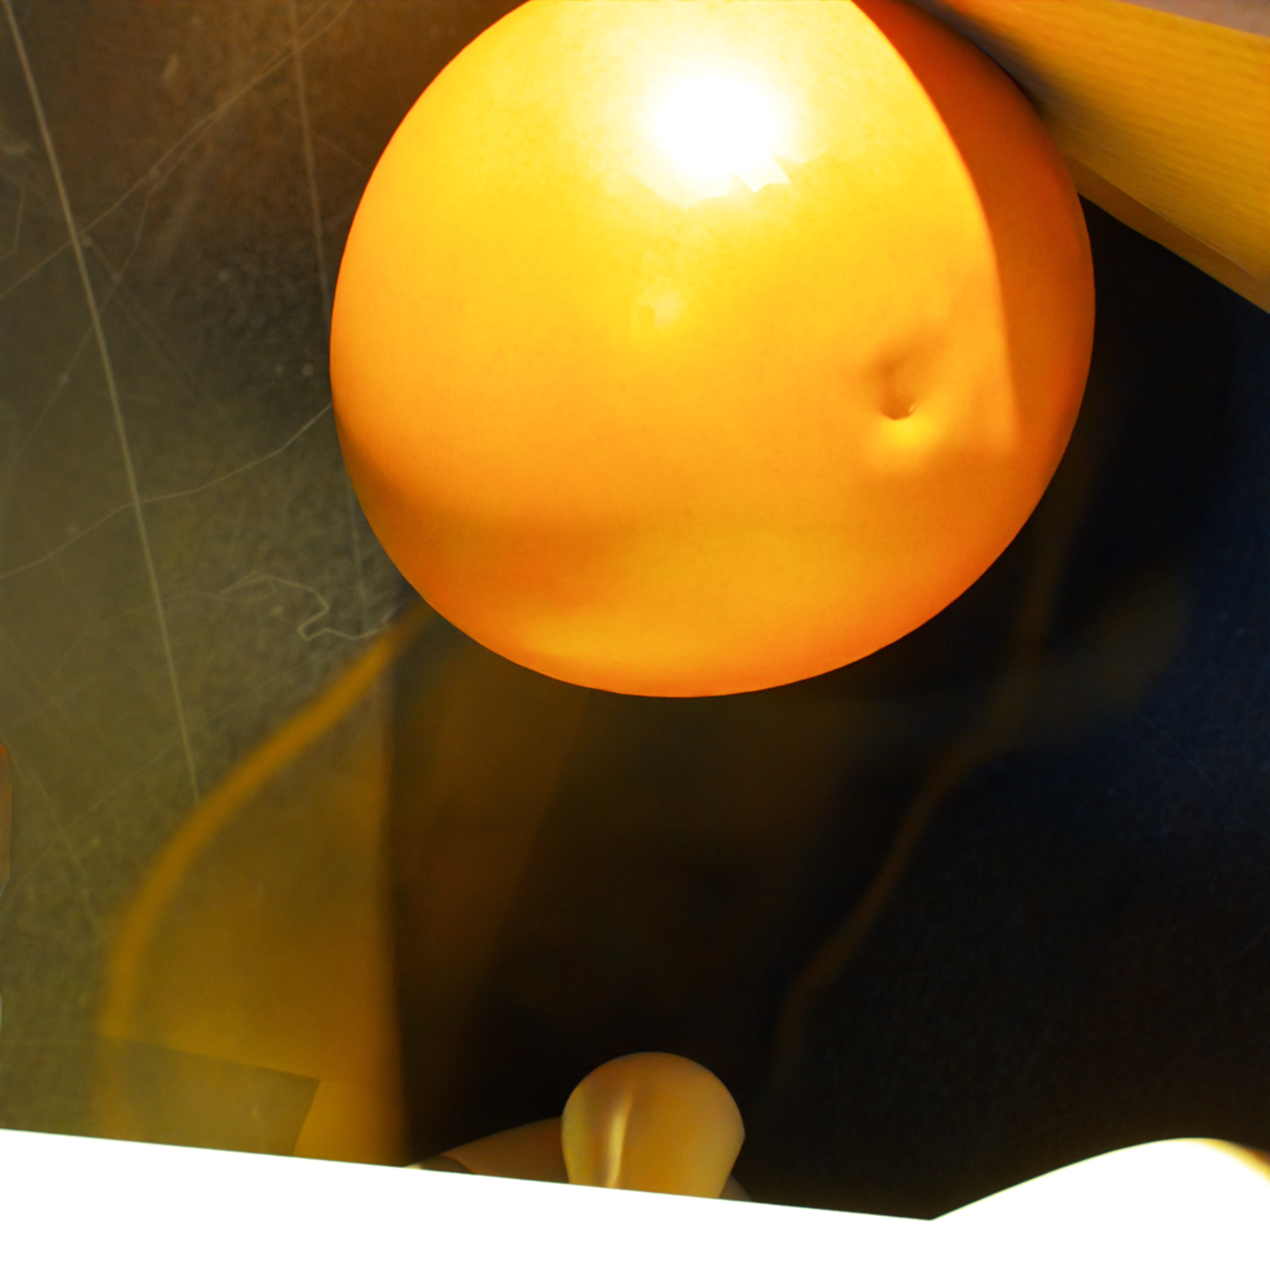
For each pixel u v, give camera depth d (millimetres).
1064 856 293
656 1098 248
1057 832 291
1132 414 283
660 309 205
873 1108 290
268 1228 65
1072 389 219
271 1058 261
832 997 285
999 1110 297
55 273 236
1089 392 279
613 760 268
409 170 217
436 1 244
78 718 246
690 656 217
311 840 258
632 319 205
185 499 245
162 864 252
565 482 209
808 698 275
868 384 207
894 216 207
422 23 244
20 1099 252
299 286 245
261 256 243
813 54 210
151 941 254
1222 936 303
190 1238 64
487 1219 67
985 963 292
